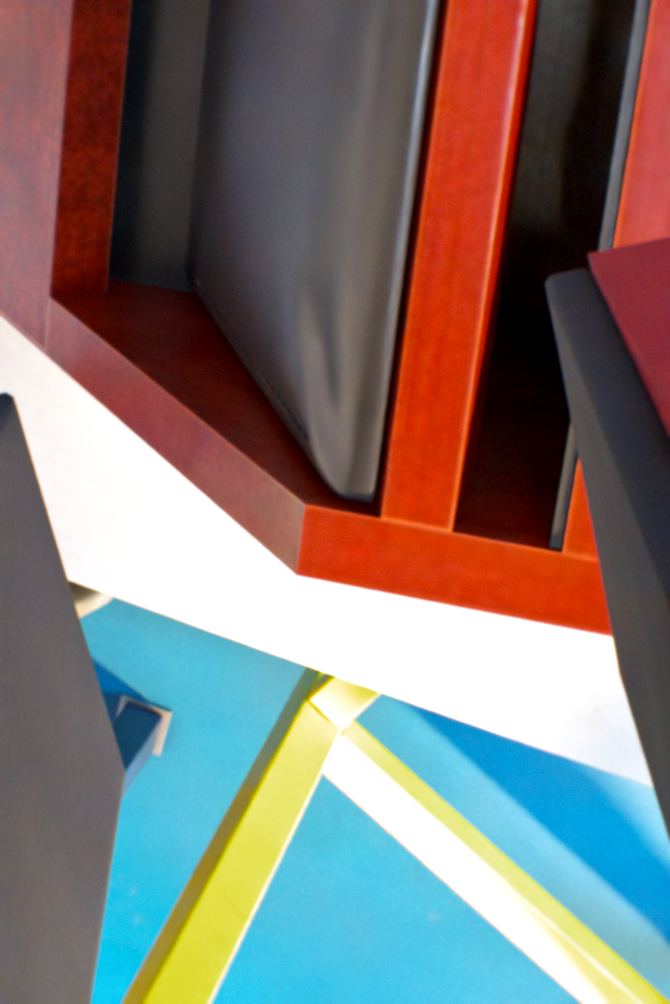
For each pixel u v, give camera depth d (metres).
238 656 1.395
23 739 0.078
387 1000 1.467
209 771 1.432
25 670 0.080
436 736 1.383
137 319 0.294
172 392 0.267
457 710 0.361
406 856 1.421
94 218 0.298
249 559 0.360
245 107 0.261
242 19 0.263
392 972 1.458
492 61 0.215
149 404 0.272
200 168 0.287
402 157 0.221
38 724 0.081
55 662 0.086
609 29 0.303
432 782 1.396
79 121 0.291
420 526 0.235
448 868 1.261
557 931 1.259
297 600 0.360
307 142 0.235
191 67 0.295
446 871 1.262
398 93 0.219
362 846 1.426
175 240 0.305
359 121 0.223
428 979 1.453
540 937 1.264
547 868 1.399
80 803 0.085
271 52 0.249
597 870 1.391
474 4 0.213
